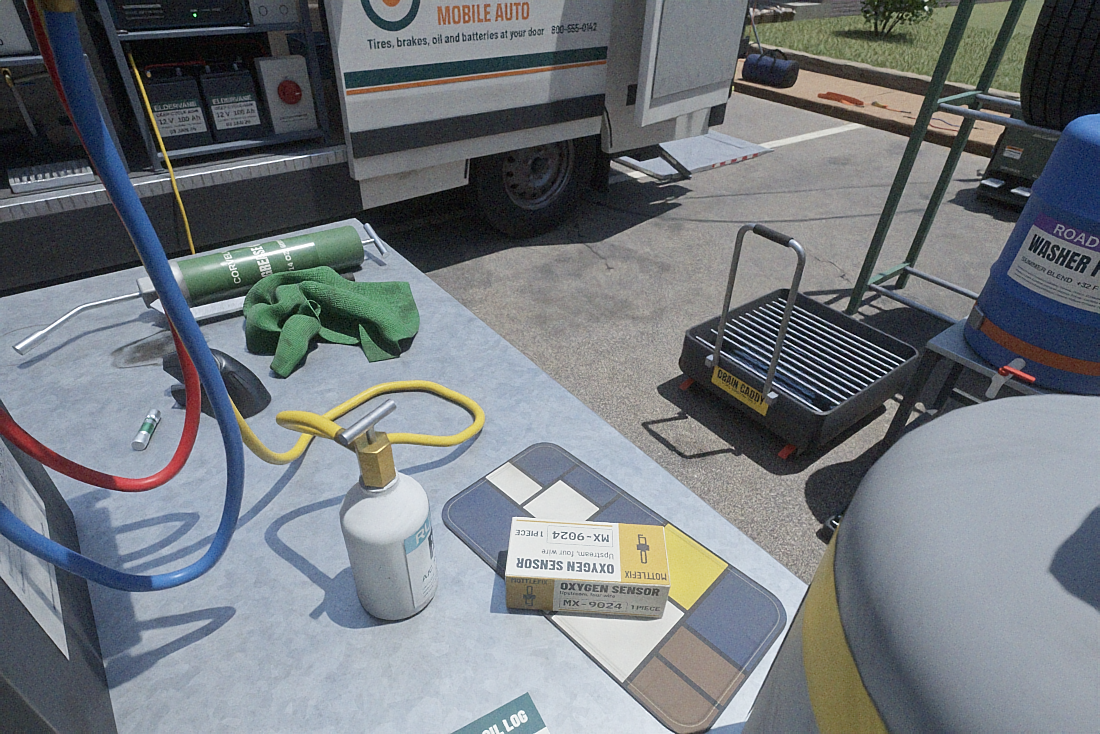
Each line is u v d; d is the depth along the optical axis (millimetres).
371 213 3473
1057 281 1359
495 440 680
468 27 2403
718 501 1845
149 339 812
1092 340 1366
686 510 609
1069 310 1361
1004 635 170
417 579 484
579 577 488
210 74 2151
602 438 689
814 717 237
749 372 1961
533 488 623
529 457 658
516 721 444
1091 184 1264
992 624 173
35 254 1986
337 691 458
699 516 604
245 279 875
